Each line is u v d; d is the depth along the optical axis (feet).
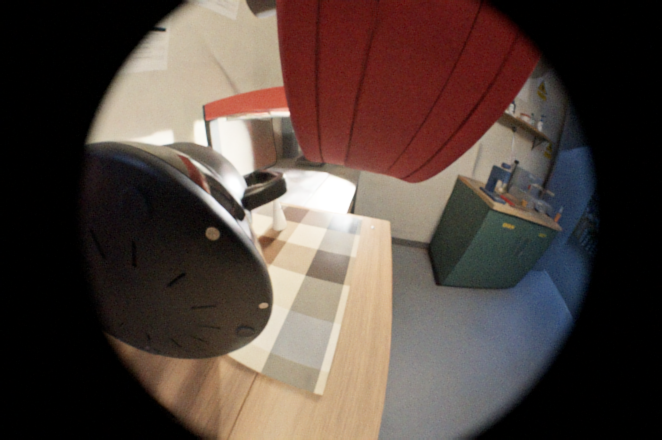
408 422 1.210
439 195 4.149
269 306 0.348
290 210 1.267
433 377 1.901
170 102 0.893
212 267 0.236
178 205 0.169
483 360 1.881
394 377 2.038
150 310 0.183
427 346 2.512
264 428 0.198
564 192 2.076
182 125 1.155
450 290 3.727
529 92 1.691
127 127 0.547
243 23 1.119
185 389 0.209
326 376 0.392
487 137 2.913
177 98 0.951
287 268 0.796
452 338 2.560
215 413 0.186
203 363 0.328
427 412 1.301
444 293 3.663
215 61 1.150
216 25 0.811
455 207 3.702
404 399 1.627
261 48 1.724
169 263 0.188
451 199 3.976
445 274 3.545
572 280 2.541
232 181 0.501
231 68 1.438
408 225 4.906
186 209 0.178
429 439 0.796
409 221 4.824
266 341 0.474
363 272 0.820
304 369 0.407
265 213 1.206
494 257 2.806
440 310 3.240
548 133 1.931
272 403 0.284
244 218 0.325
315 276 0.772
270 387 0.333
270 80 2.320
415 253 5.022
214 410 0.194
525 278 3.611
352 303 0.665
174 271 0.197
